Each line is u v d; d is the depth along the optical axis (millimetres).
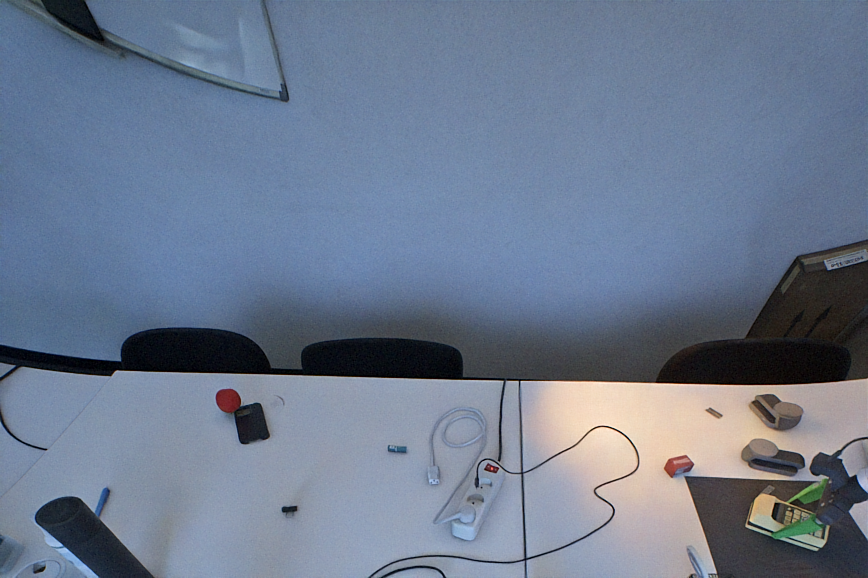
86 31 1758
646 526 969
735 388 1233
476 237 1970
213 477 1100
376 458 1126
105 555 783
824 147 1767
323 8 1630
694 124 1702
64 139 1989
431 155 1782
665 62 1628
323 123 1767
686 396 1219
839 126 1745
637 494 1022
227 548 975
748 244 1918
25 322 2586
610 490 1032
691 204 1831
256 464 1123
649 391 1235
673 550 932
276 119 1786
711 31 1608
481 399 1250
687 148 1734
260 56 1694
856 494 817
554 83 1646
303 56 1686
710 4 1587
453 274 2098
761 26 1616
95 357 2676
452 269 2082
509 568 927
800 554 917
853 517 968
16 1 1773
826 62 1668
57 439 1193
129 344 1361
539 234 1936
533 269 2045
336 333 2388
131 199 2054
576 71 1632
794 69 1665
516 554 947
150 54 1762
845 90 1705
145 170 1975
